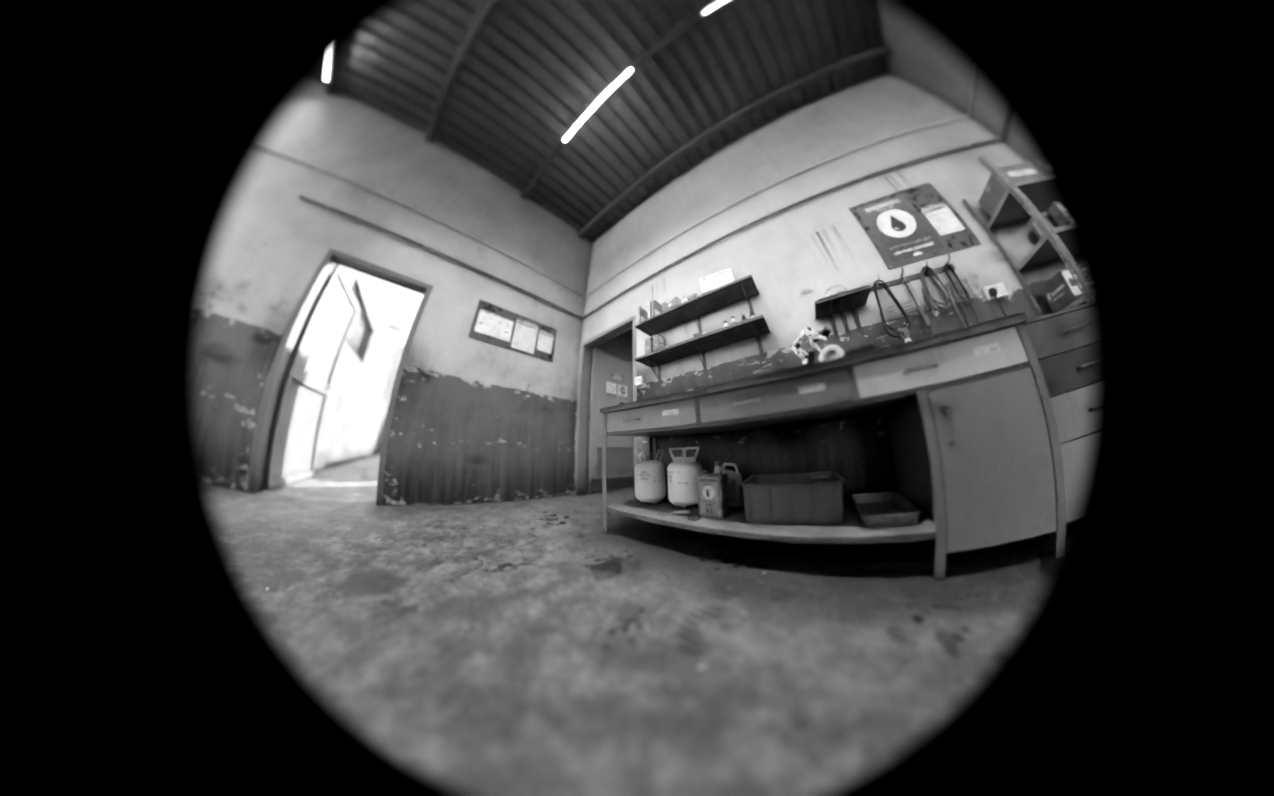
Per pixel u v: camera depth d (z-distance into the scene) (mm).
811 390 817
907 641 217
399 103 1058
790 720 166
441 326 1815
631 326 2730
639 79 1508
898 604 341
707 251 2089
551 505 2031
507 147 2084
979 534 290
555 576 794
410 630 308
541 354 2704
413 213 1577
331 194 870
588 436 3031
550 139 2103
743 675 305
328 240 938
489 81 1271
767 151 1796
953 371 463
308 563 302
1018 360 286
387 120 1114
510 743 131
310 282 854
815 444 1207
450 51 804
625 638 467
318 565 328
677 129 2079
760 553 936
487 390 2107
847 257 1227
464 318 2013
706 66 1344
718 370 1770
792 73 1218
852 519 729
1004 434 304
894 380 610
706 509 1148
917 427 611
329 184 828
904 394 580
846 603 442
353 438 2512
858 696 157
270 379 607
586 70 1374
